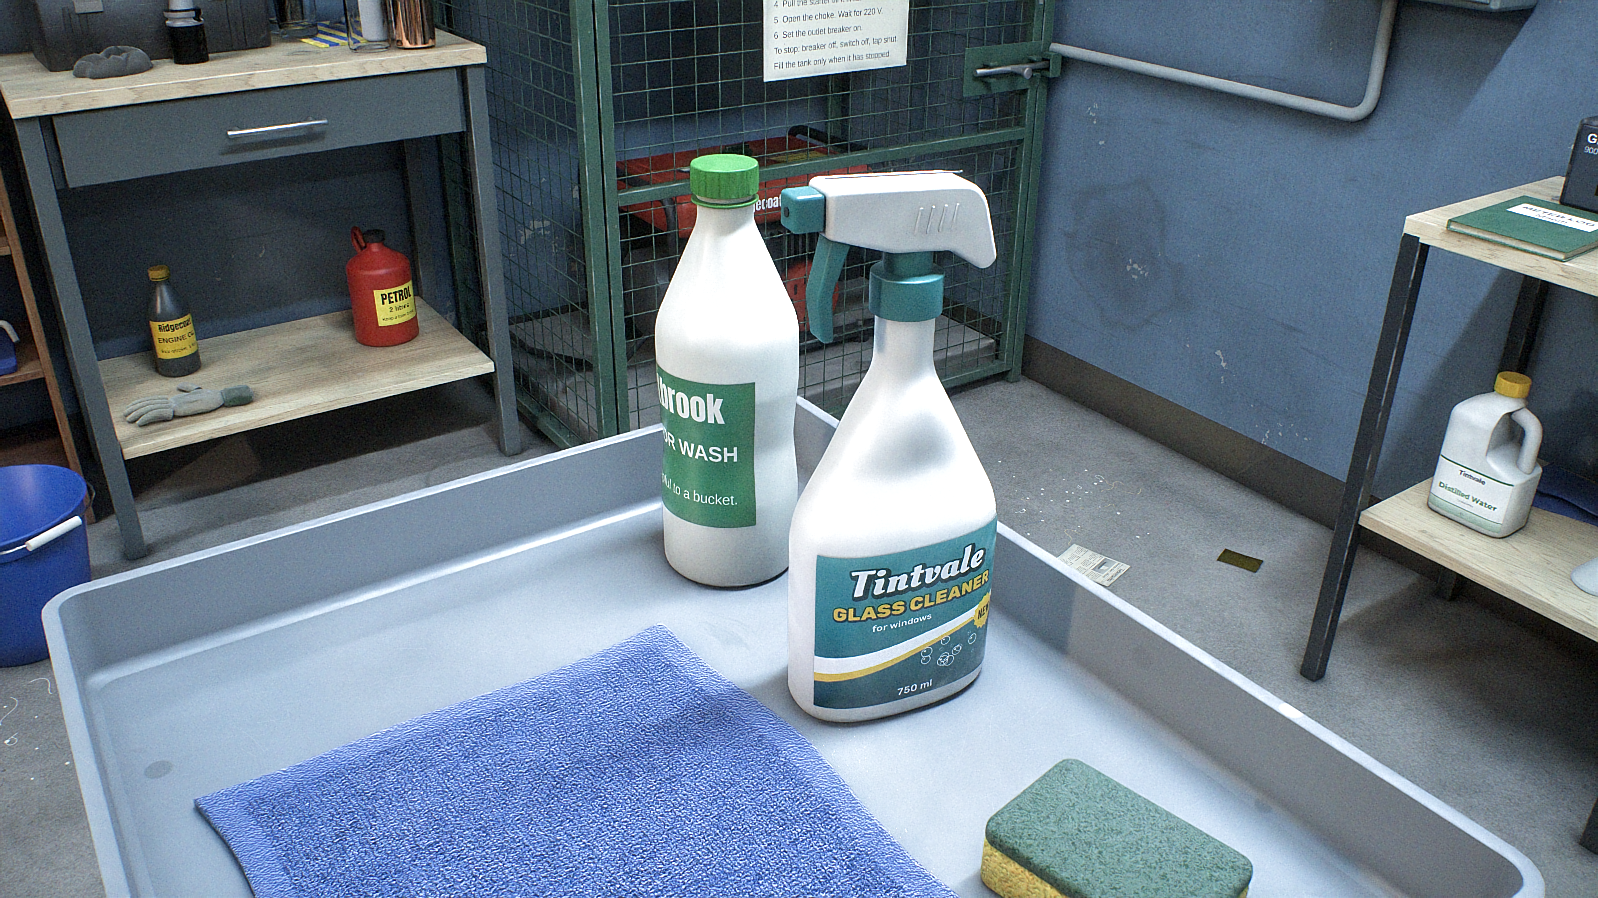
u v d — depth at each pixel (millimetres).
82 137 1976
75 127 1965
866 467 564
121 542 2341
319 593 697
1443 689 1997
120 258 2531
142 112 2014
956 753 601
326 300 2820
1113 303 2785
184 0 2106
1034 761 597
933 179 529
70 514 1957
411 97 2264
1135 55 2557
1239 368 2539
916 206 522
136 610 639
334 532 688
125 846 528
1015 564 681
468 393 2960
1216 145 2448
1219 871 492
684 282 661
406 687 640
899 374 556
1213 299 2551
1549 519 1855
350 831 543
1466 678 2022
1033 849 503
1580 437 1991
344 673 649
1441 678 2023
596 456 771
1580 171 1677
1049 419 2876
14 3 2251
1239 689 567
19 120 1914
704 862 530
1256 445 2552
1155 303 2683
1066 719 625
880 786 580
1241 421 2569
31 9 2047
